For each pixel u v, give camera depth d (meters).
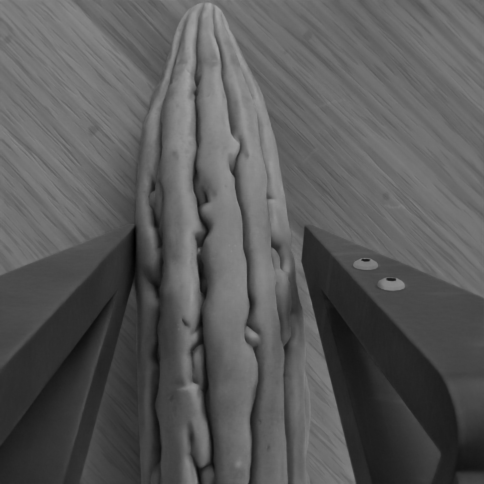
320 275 0.132
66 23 0.171
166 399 0.129
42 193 0.169
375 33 0.167
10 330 0.085
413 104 0.165
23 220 0.169
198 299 0.129
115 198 0.168
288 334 0.135
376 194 0.165
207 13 0.154
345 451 0.162
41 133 0.170
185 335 0.128
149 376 0.134
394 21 0.167
